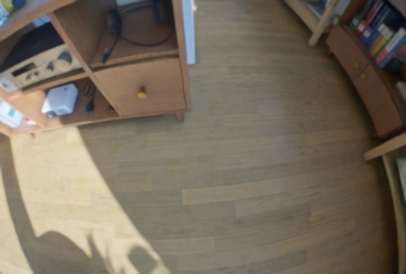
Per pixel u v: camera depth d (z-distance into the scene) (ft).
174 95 1.776
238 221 2.000
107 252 1.839
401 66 1.716
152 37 1.344
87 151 2.400
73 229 1.936
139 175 2.253
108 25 1.256
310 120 2.534
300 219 1.959
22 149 2.436
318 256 1.730
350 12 2.133
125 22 1.495
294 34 3.509
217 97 2.715
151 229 1.978
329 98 2.720
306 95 2.735
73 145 2.444
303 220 1.951
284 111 2.602
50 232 1.888
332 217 1.925
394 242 1.576
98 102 2.154
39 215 1.978
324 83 2.866
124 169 2.287
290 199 2.074
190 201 2.114
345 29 2.344
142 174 2.258
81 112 2.103
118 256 1.826
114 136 2.488
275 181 2.180
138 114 2.055
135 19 1.506
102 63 1.269
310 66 3.045
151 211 2.068
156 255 1.848
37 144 2.469
